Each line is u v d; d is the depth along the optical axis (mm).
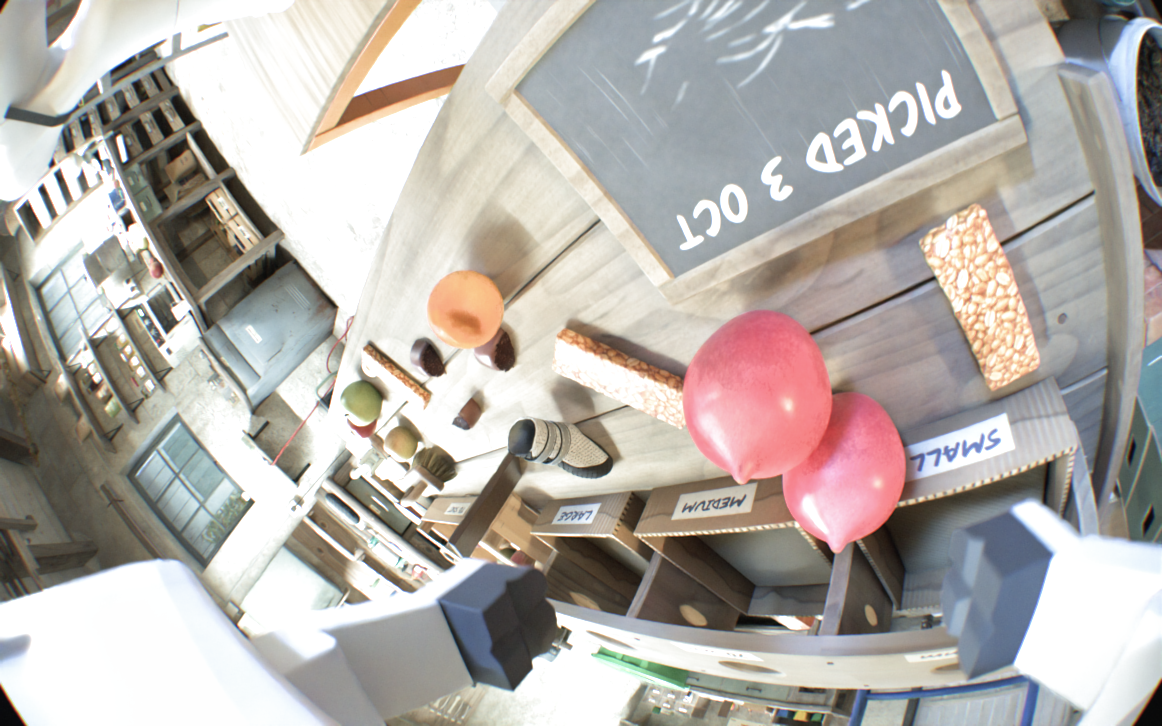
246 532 1896
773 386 171
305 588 1848
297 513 2141
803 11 117
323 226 1879
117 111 1295
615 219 234
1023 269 128
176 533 1636
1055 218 101
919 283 178
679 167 198
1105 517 270
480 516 475
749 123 166
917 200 149
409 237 343
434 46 977
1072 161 76
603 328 311
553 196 253
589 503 505
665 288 251
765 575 435
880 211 164
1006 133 94
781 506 285
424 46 987
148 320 1511
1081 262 97
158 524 1497
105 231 1571
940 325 179
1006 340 145
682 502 380
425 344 445
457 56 979
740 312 247
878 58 113
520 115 213
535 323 342
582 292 297
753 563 425
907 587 302
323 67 300
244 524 1908
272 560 1790
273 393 2336
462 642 52
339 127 426
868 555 252
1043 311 129
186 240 2113
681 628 315
